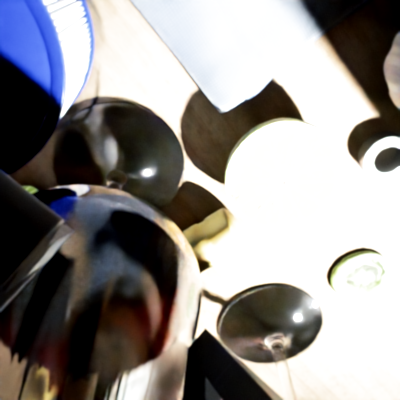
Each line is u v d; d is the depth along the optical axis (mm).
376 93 275
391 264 339
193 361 137
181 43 242
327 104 276
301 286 344
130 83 264
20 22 171
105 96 266
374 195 309
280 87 270
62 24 191
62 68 179
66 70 184
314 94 273
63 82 182
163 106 271
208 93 258
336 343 376
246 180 268
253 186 270
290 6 242
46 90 184
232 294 344
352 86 272
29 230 59
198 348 139
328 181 271
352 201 311
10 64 178
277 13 243
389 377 400
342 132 286
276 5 242
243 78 249
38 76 181
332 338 373
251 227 316
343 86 271
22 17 170
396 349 384
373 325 368
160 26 240
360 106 278
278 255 329
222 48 242
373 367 393
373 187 306
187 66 252
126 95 267
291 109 277
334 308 357
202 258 288
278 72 265
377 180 291
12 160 197
